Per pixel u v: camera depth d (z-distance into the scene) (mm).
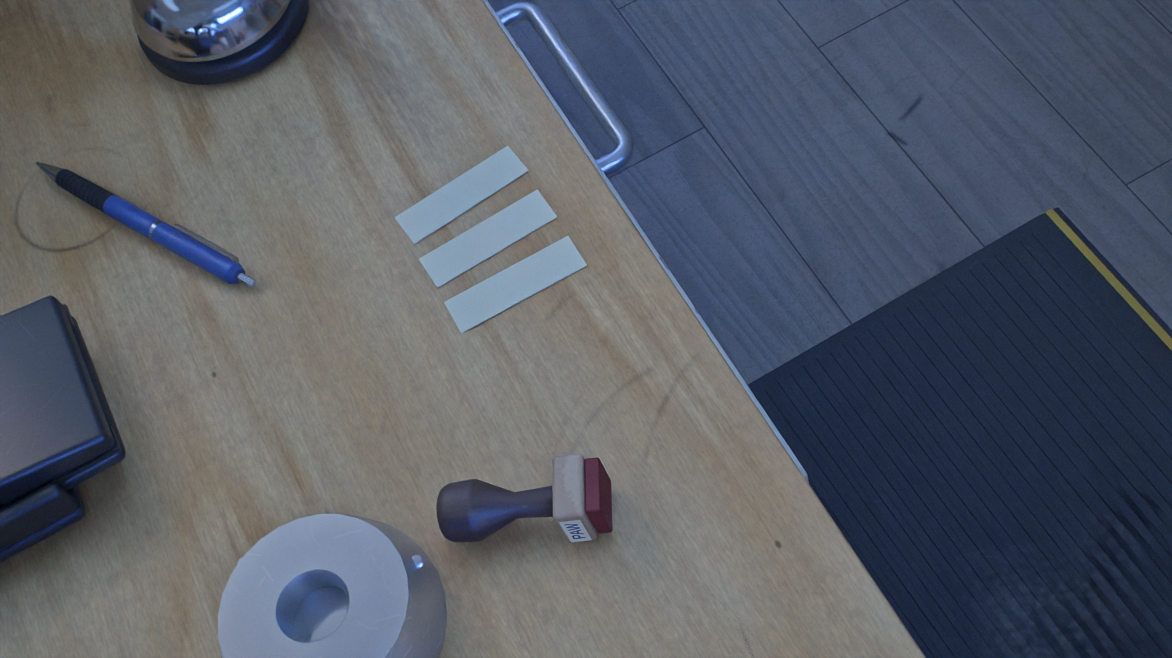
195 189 665
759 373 1620
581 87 798
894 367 1592
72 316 618
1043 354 1571
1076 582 1445
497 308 607
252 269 638
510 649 534
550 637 534
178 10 667
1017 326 1593
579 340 595
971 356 1583
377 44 692
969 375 1572
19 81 716
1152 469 1491
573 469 537
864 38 1831
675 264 1707
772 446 558
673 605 533
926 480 1521
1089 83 1745
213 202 660
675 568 540
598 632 532
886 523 1504
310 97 682
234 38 675
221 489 586
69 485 577
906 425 1555
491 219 630
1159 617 1415
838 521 1514
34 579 578
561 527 536
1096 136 1707
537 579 546
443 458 577
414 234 633
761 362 1626
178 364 619
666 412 572
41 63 720
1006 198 1684
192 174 670
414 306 615
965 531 1487
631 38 1889
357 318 617
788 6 1875
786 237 1703
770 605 528
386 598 523
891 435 1553
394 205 643
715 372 578
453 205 637
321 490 578
